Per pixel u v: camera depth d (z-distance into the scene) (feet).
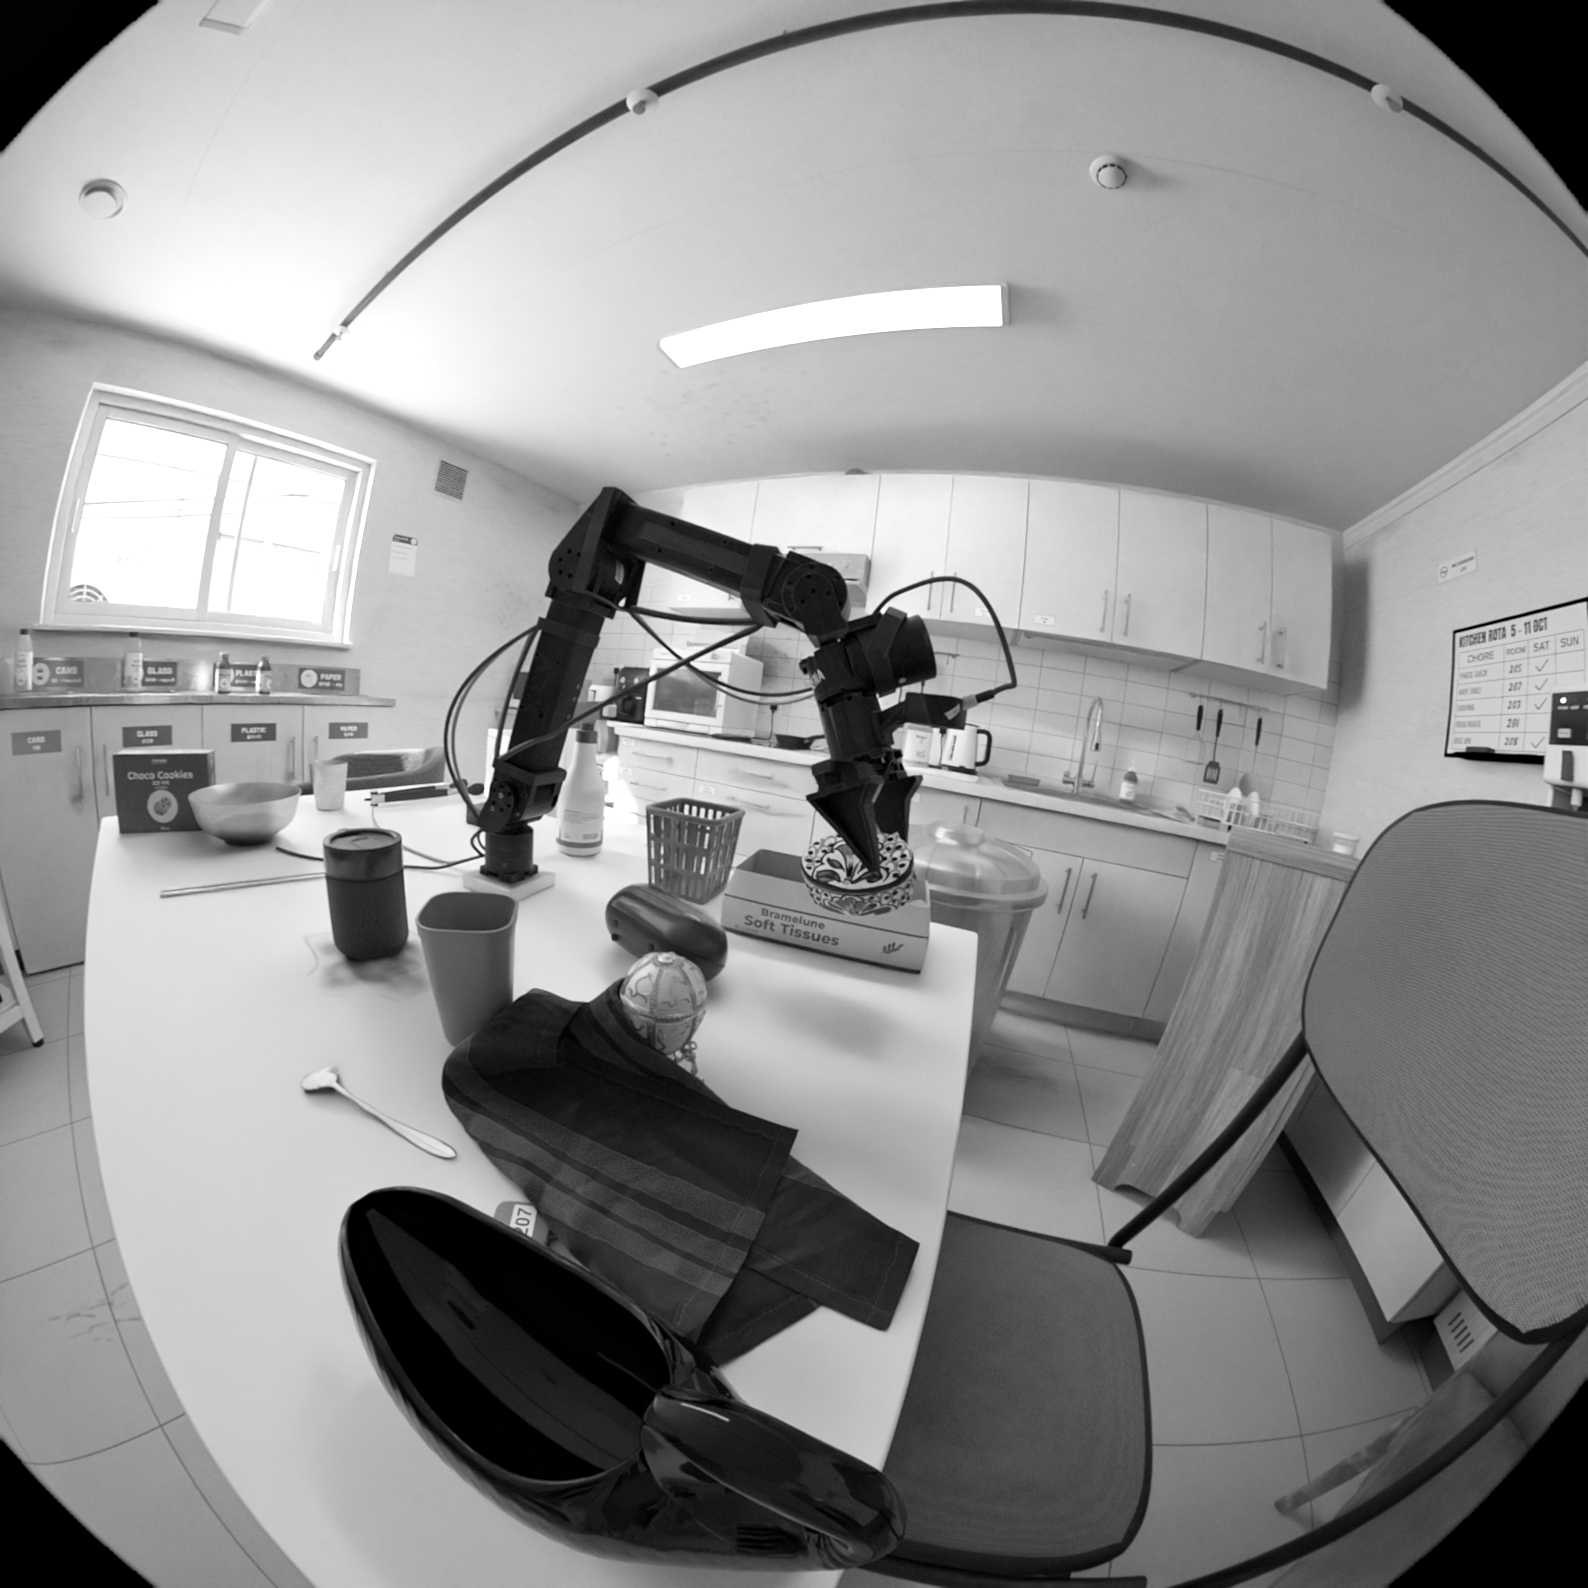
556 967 1.350
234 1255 0.305
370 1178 0.543
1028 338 3.599
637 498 9.257
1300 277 1.476
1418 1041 0.565
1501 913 0.427
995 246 2.585
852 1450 0.299
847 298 3.561
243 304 2.343
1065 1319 0.986
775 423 6.262
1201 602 4.738
